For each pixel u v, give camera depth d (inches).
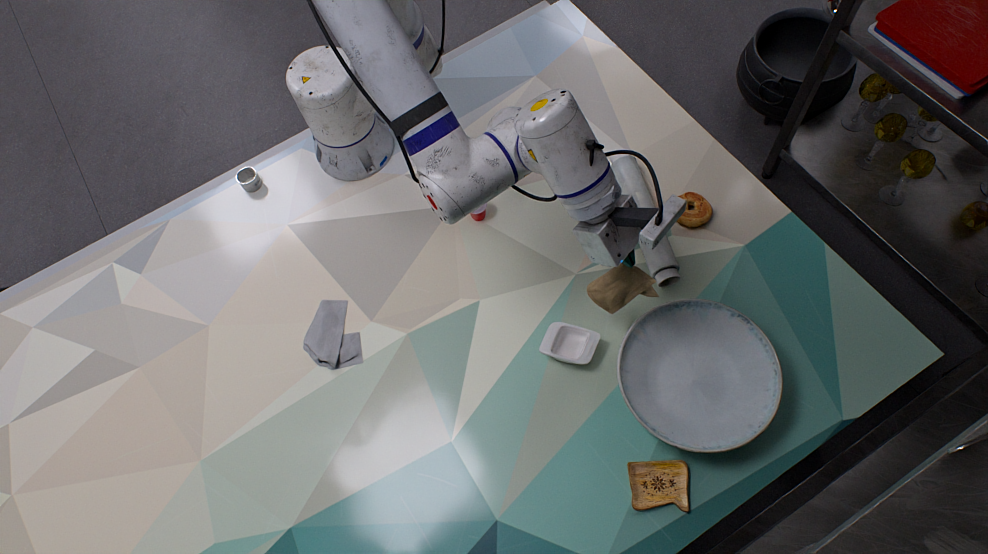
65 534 52.14
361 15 38.24
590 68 68.68
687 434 49.07
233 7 121.40
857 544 29.35
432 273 59.55
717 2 111.21
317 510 51.17
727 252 57.85
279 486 52.26
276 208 64.30
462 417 53.40
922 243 80.38
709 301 52.28
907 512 29.75
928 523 29.49
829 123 89.37
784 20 94.68
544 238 60.13
